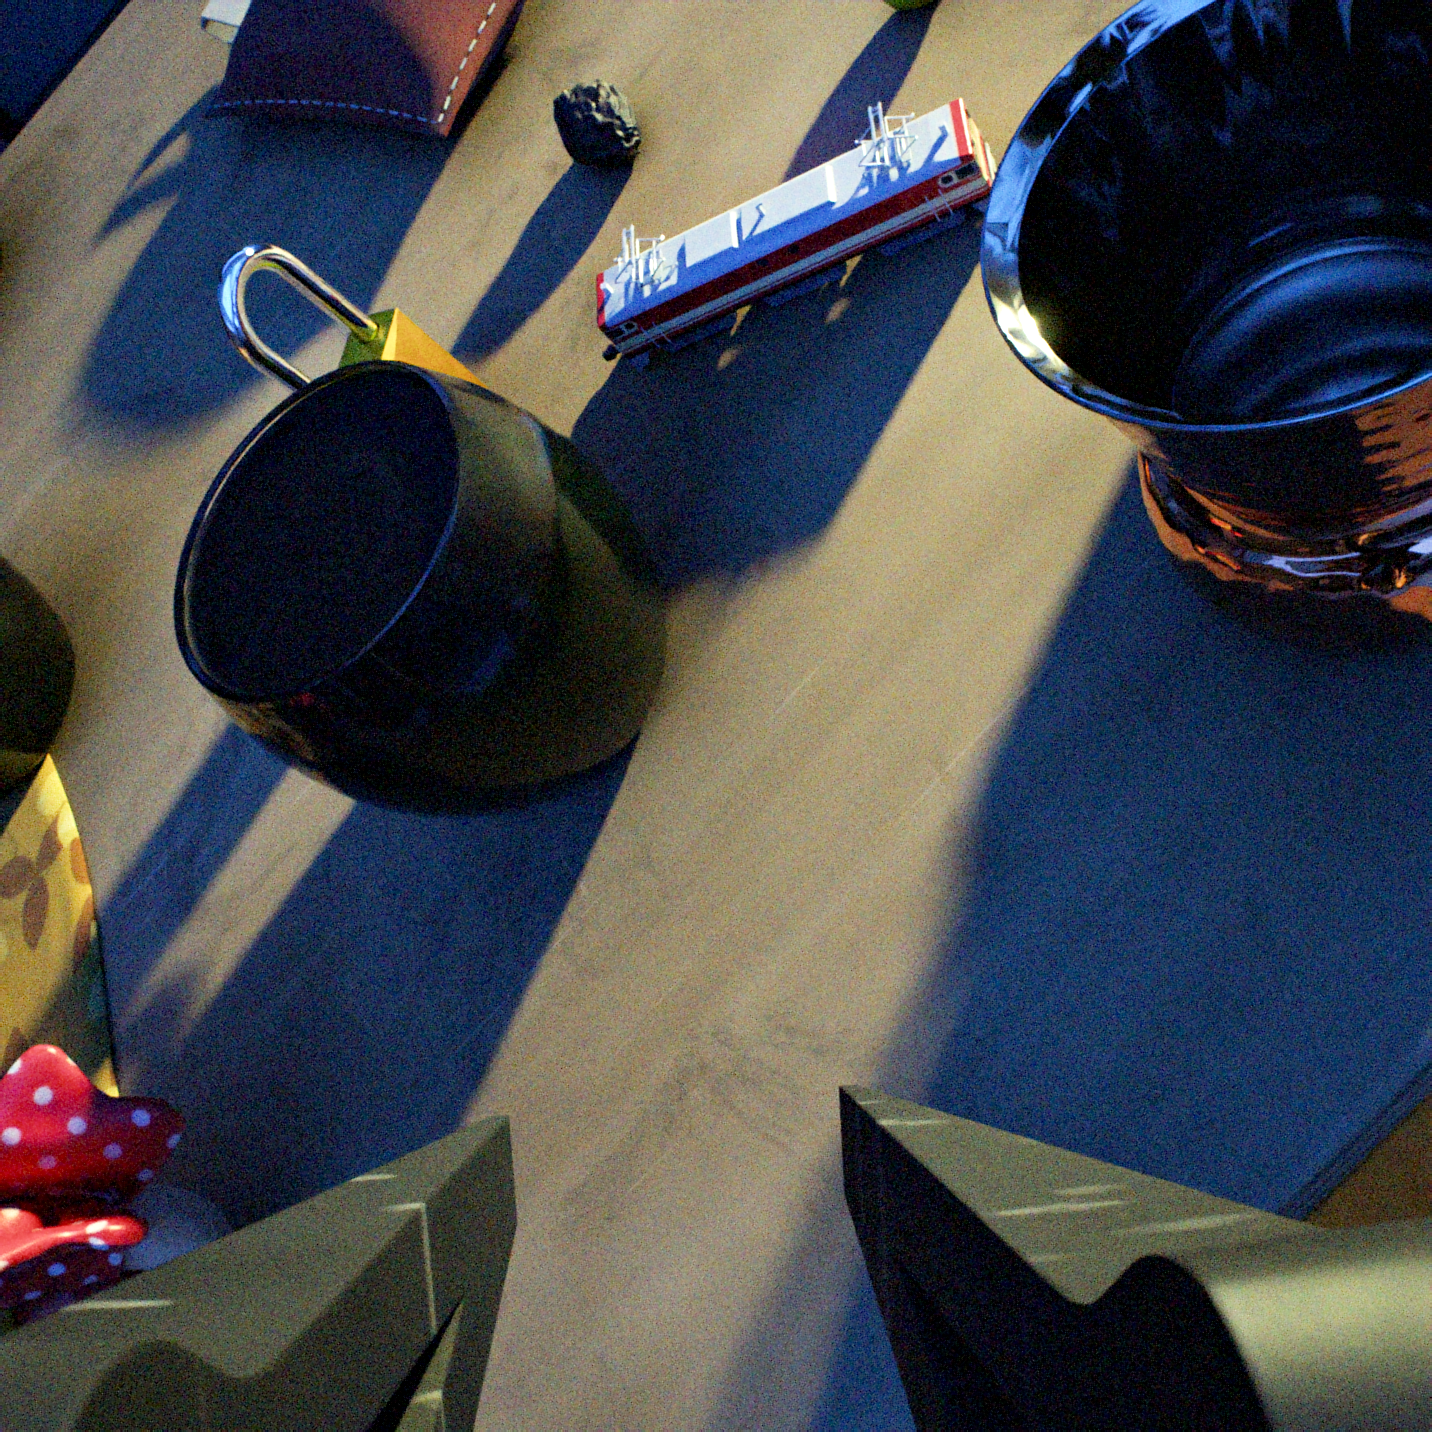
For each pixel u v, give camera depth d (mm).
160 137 586
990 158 338
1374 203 224
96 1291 294
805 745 307
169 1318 78
